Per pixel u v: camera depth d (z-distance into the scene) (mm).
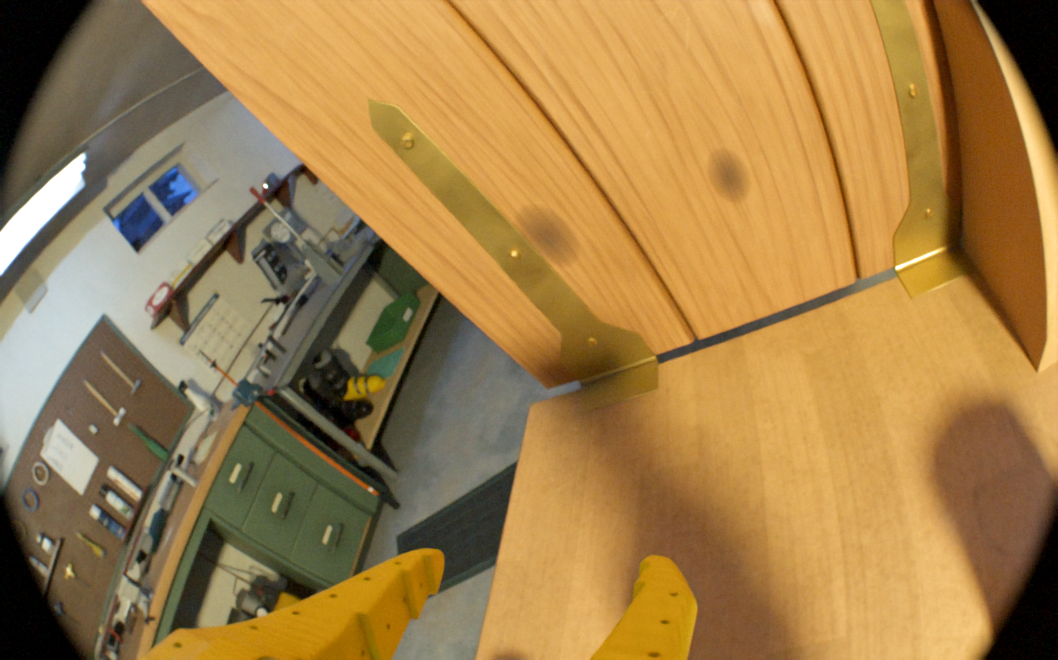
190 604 1412
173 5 149
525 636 253
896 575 144
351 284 3058
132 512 1295
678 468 281
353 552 1792
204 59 185
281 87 208
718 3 158
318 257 2189
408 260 307
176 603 1030
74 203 1346
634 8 169
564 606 256
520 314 338
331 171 254
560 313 330
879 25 136
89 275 1426
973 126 137
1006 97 90
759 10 155
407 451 2305
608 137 226
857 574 161
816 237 250
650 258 285
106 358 1425
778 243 260
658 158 231
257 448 1593
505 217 272
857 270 266
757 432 261
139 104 1359
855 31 145
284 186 2568
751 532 219
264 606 1490
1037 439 114
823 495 204
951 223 209
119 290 1588
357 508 1906
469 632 1322
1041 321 119
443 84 210
